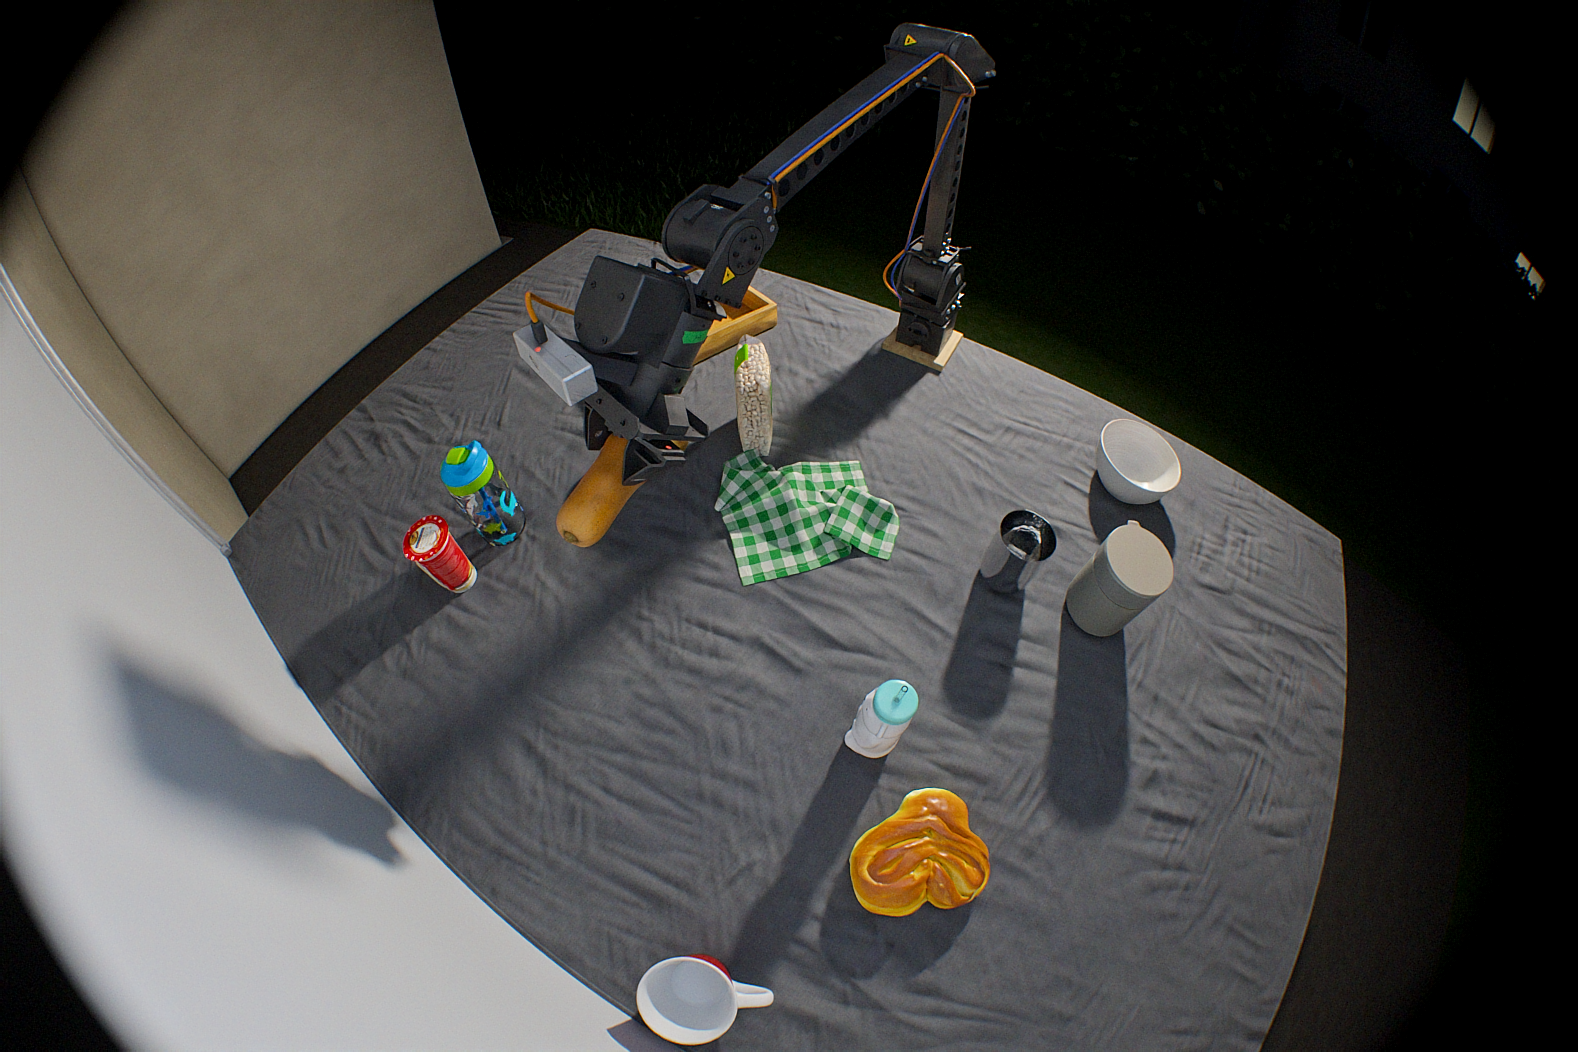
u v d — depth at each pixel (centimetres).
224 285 145.7
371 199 190.0
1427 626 126.4
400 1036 19.0
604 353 42.1
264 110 118.5
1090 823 52.8
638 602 70.8
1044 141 385.9
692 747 60.5
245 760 33.2
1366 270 253.6
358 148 168.7
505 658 66.4
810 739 60.8
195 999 8.9
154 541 46.0
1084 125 352.1
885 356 96.7
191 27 63.6
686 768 59.1
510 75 602.8
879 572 72.6
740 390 72.7
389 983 23.5
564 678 65.1
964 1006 42.4
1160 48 256.3
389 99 166.0
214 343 153.0
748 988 42.2
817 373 94.1
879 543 74.9
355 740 59.0
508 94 575.6
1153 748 56.9
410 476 84.1
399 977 25.0
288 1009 13.9
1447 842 73.5
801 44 423.0
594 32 498.1
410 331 233.0
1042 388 92.4
